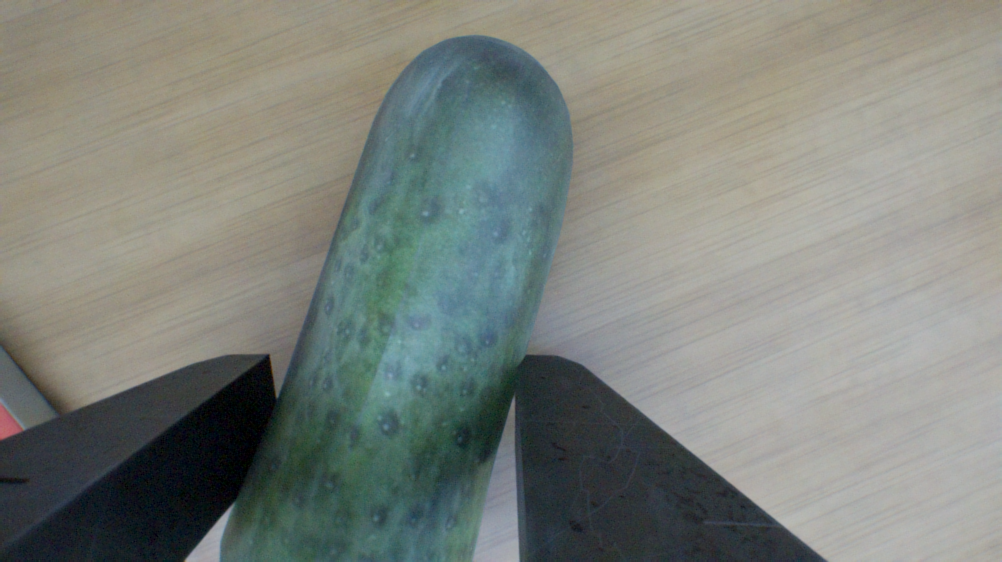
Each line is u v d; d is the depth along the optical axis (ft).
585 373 0.287
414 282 0.249
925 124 0.433
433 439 0.251
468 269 0.257
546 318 0.412
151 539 0.213
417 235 0.253
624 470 0.191
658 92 0.435
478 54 0.269
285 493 0.240
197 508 0.245
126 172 0.424
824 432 0.402
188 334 0.409
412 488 0.245
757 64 0.439
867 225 0.422
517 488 0.266
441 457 0.254
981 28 0.444
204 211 0.421
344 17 0.442
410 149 0.263
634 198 0.424
